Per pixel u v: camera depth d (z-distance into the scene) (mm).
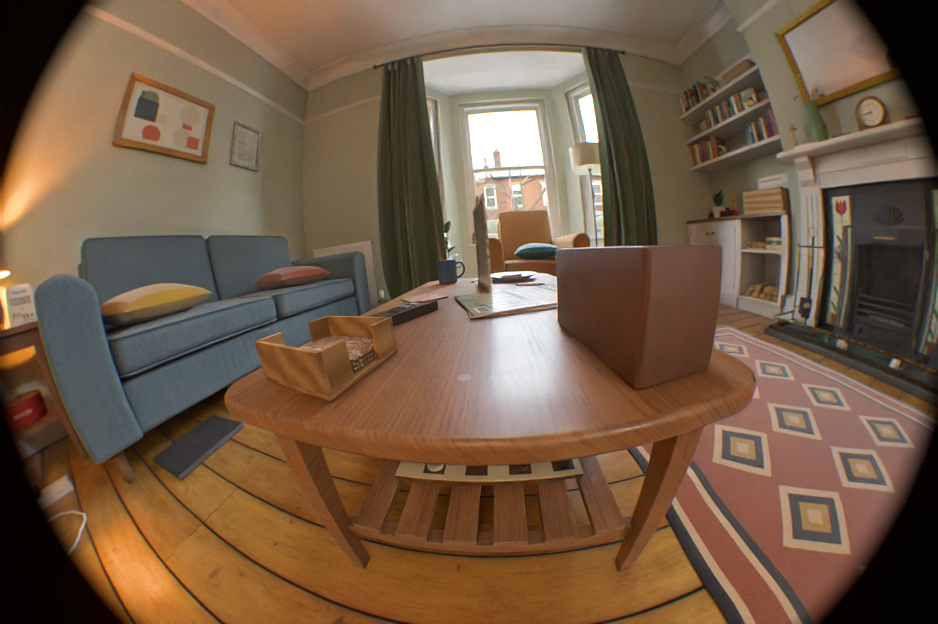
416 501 301
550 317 375
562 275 308
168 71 452
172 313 503
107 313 269
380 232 1965
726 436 385
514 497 300
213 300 962
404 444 132
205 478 327
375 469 512
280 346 180
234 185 1285
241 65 994
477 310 432
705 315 141
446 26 1518
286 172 1852
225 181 1194
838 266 443
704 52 1099
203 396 520
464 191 2670
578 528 233
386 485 331
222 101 966
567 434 126
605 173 1765
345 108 1925
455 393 185
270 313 908
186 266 804
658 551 210
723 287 1452
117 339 244
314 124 1985
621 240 1901
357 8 1111
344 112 1944
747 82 771
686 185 1776
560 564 248
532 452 124
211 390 560
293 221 2020
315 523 324
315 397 177
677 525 239
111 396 188
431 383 204
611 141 1651
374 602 184
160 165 654
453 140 2573
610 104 1598
